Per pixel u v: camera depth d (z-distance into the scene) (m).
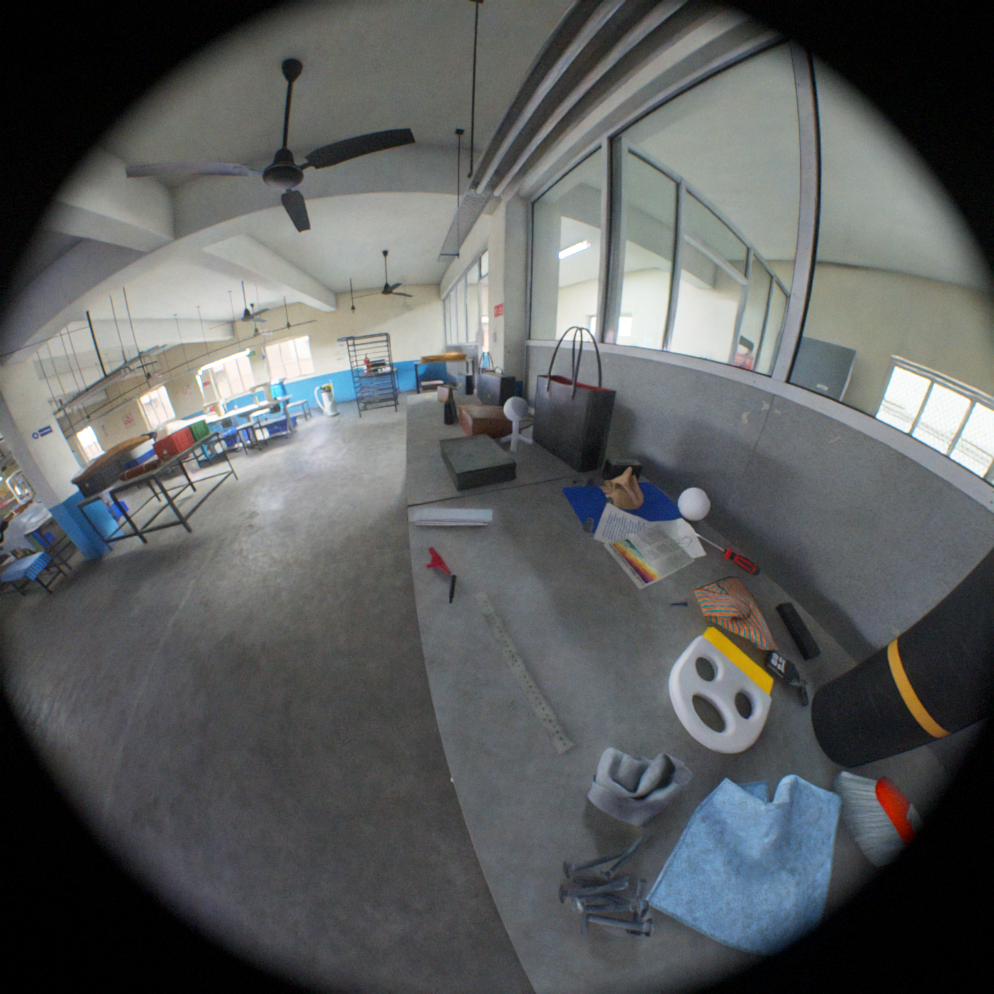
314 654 0.931
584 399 0.744
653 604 0.425
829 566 0.374
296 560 1.436
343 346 5.343
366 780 0.522
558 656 0.355
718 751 0.176
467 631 0.395
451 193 1.152
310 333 4.798
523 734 0.254
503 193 0.597
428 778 0.572
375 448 3.082
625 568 0.508
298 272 2.523
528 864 0.108
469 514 0.644
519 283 1.712
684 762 0.185
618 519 0.647
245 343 4.097
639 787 0.158
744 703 0.226
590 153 0.642
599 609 0.427
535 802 0.175
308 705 0.718
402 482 2.344
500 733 0.256
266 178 0.353
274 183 0.400
